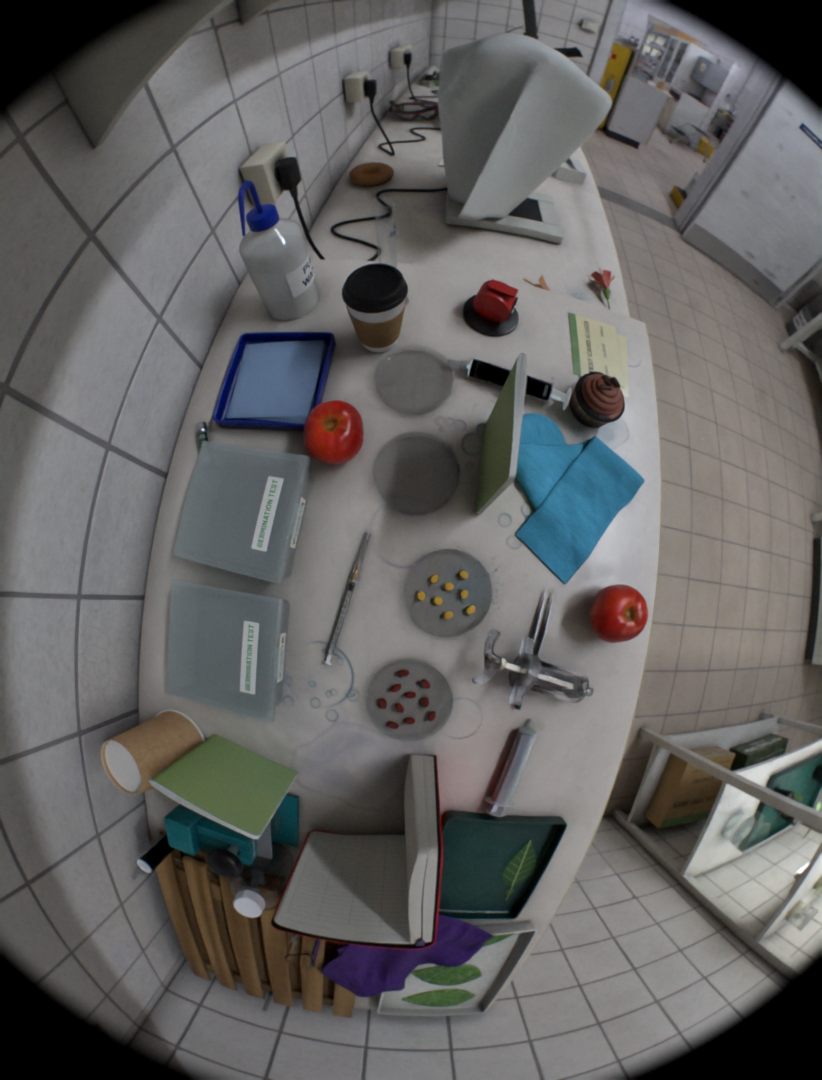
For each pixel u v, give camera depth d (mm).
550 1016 229
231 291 441
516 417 277
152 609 390
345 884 259
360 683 384
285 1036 159
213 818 230
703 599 1293
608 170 1714
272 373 422
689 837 857
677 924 418
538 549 403
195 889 291
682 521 1335
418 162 654
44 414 201
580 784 368
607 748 374
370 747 374
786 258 1120
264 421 418
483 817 350
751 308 1554
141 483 365
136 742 274
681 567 1310
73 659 263
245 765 335
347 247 600
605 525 408
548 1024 204
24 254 110
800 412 1452
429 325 441
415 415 424
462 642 392
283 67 224
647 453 423
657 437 427
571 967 384
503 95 283
